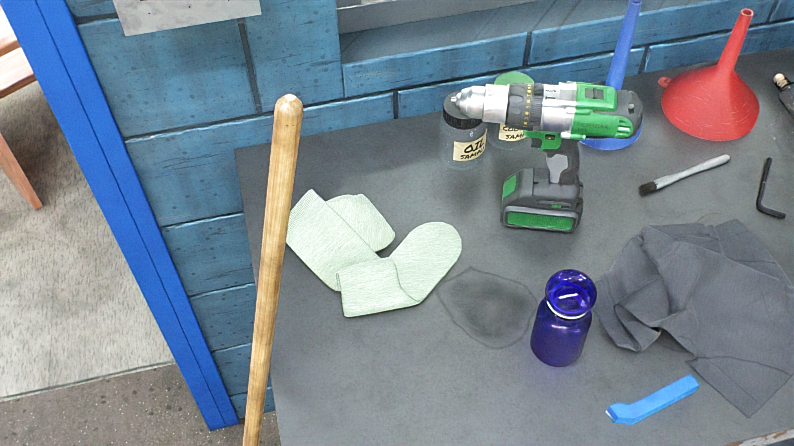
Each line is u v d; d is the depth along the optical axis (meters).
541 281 1.013
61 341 1.981
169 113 1.091
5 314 2.034
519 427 0.890
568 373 0.931
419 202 1.099
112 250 2.158
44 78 0.984
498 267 1.028
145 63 1.018
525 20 1.157
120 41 0.984
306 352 0.954
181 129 1.124
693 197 1.097
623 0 1.184
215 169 1.196
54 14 0.921
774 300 0.972
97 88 1.015
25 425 1.842
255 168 1.145
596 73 1.236
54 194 2.288
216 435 1.819
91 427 1.836
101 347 1.969
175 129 1.122
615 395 0.912
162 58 1.019
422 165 1.143
